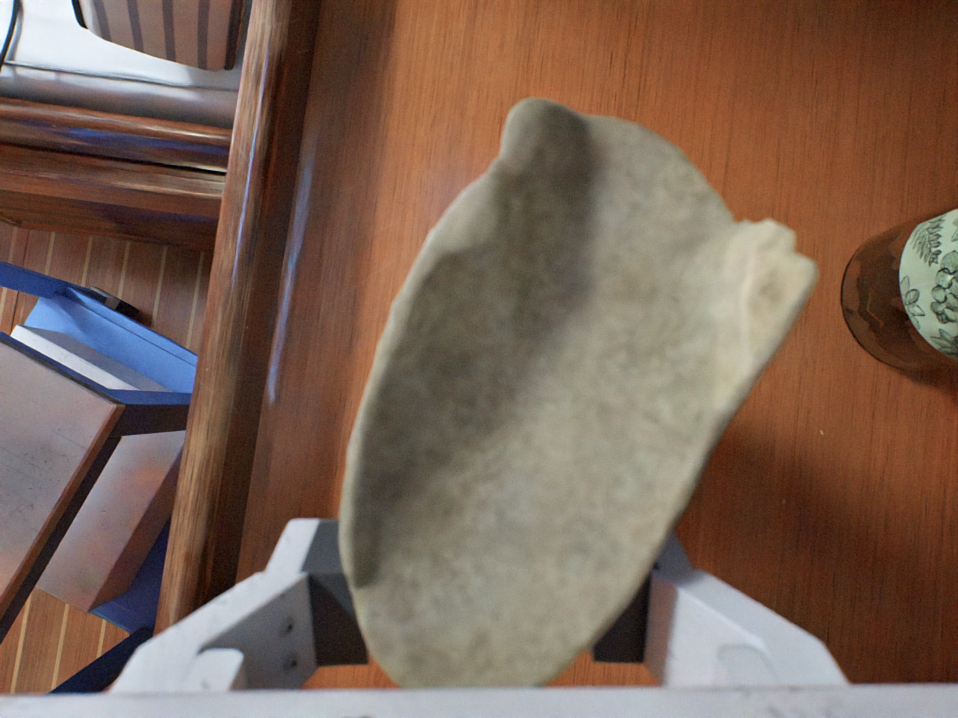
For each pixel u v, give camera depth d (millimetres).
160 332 1148
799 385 307
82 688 726
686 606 98
